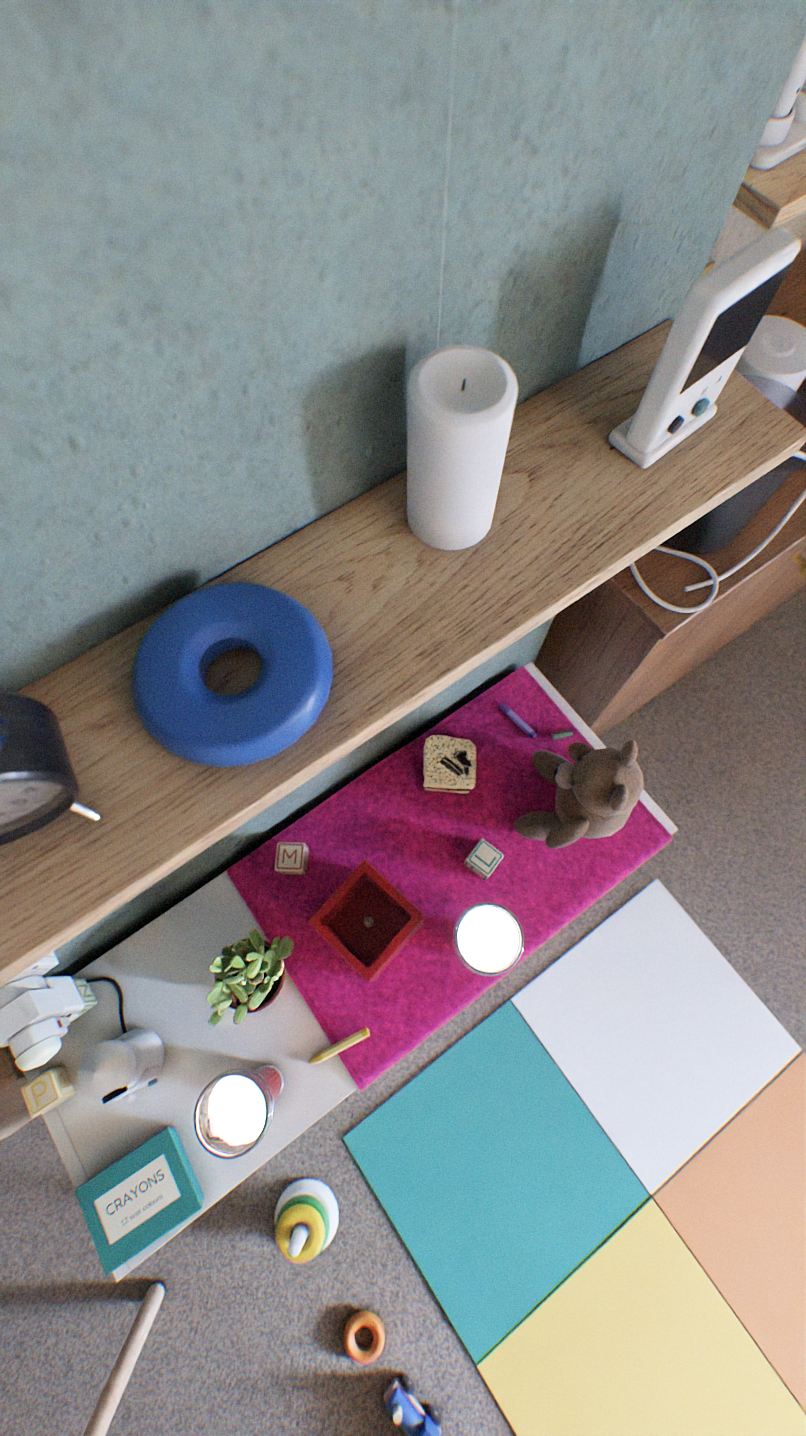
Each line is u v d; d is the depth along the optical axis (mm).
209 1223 1285
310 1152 1328
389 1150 1325
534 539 439
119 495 332
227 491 375
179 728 359
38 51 191
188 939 893
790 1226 1279
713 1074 1375
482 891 913
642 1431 1168
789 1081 1371
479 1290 1242
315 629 384
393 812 954
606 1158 1320
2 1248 1270
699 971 1450
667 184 396
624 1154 1323
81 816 369
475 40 263
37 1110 784
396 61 251
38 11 185
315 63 236
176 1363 1206
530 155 321
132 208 237
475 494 387
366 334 347
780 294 1102
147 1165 773
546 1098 1359
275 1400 1187
